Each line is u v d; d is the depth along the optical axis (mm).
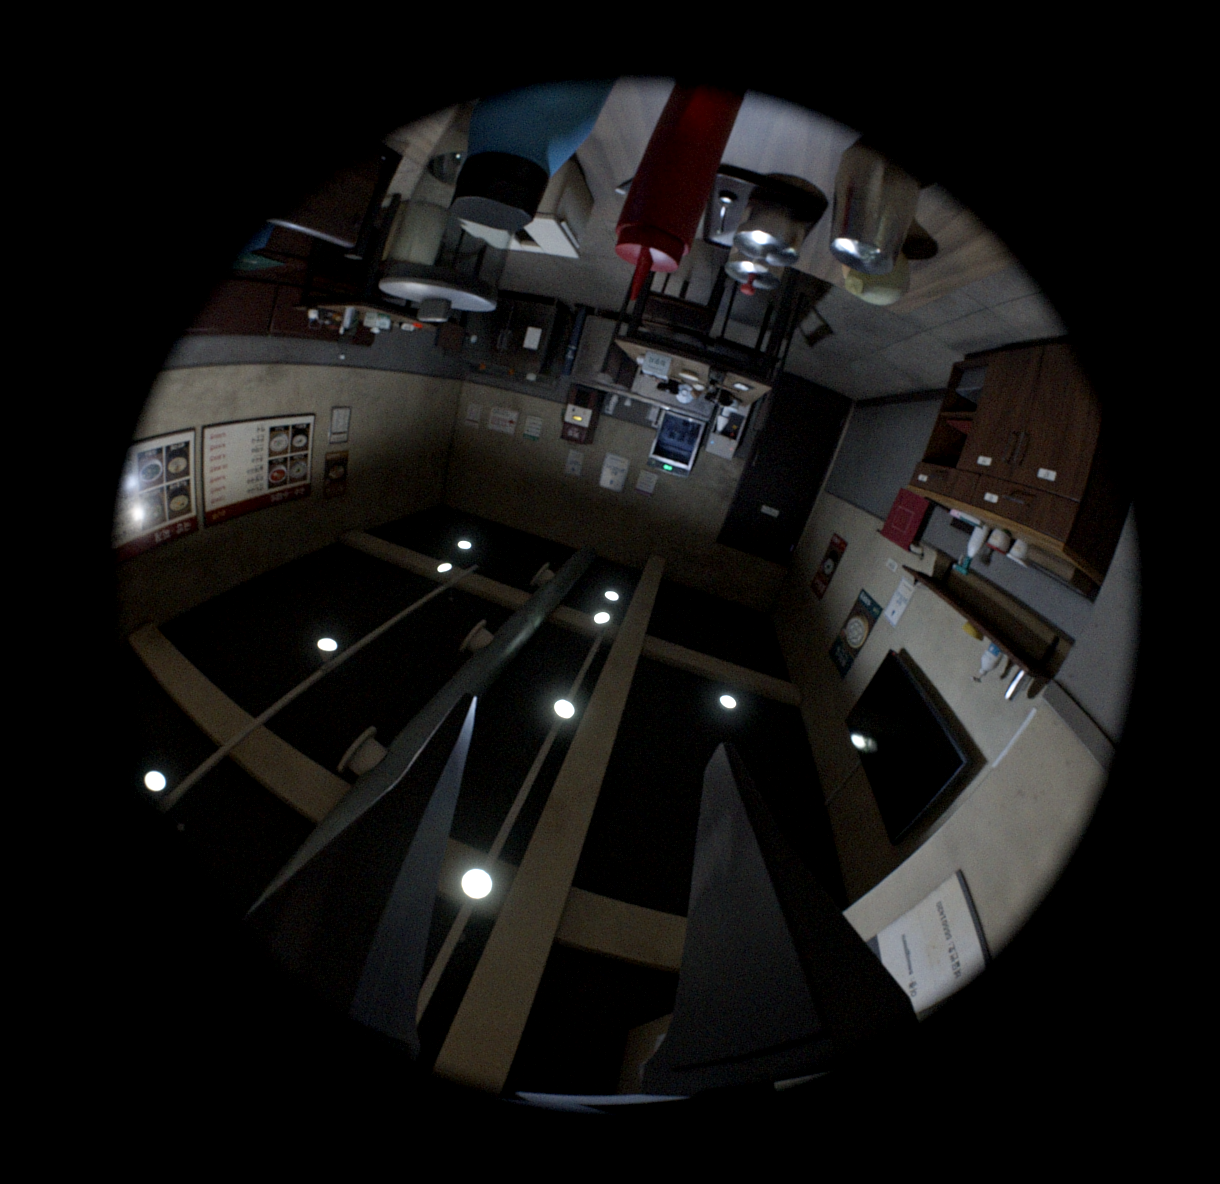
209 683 1540
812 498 4417
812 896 61
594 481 4802
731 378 1633
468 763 1941
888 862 1532
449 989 968
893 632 2287
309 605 2566
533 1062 799
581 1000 1072
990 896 262
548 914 1170
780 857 69
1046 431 907
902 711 1824
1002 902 240
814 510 4466
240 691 1692
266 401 2127
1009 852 270
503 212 164
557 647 3126
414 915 59
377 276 2210
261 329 1727
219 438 1829
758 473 4432
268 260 1278
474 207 158
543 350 3722
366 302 1647
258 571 2596
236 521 2237
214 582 2156
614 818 1908
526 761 2077
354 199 307
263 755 1398
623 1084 733
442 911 1239
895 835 1486
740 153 237
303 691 1911
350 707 1962
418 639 2685
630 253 227
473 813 1696
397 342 3215
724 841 83
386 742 1864
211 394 1631
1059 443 842
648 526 4896
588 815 1607
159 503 1489
